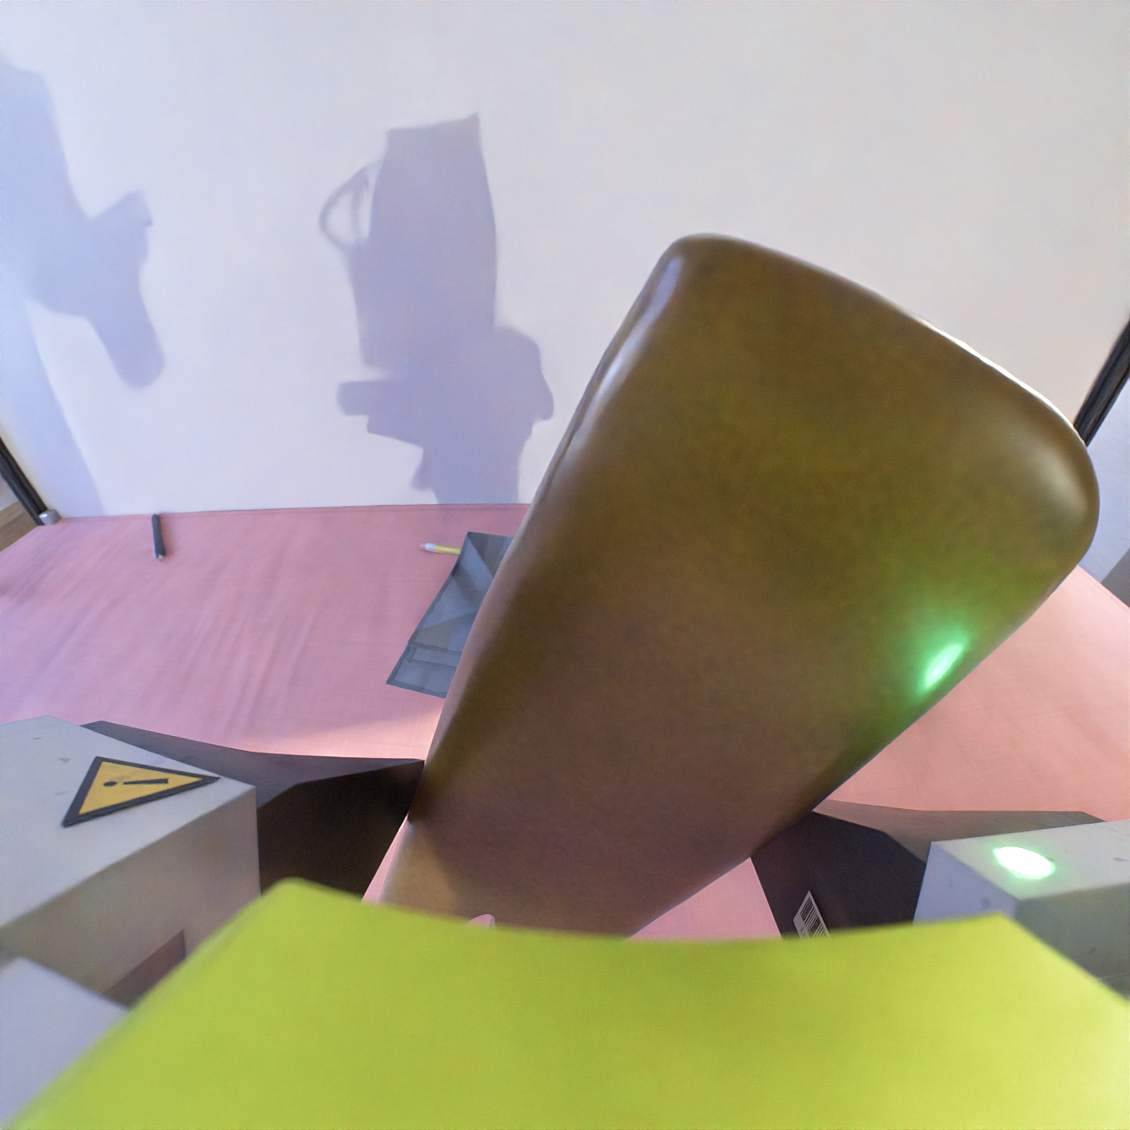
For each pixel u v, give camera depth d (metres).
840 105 0.224
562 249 0.306
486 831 0.075
